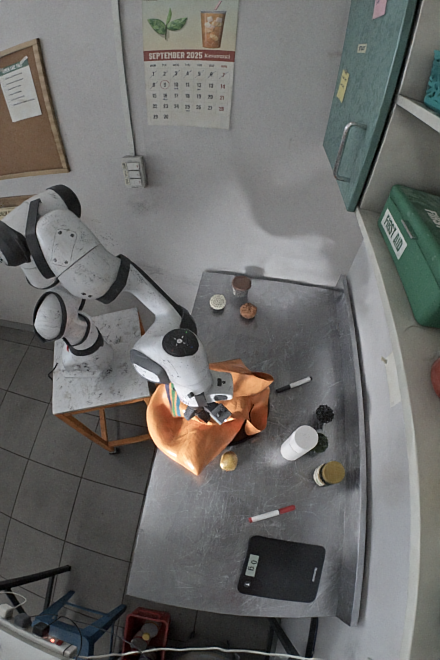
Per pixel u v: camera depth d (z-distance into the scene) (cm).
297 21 46.4
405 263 35.6
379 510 59.2
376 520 59.0
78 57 57.0
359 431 75.3
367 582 51.6
